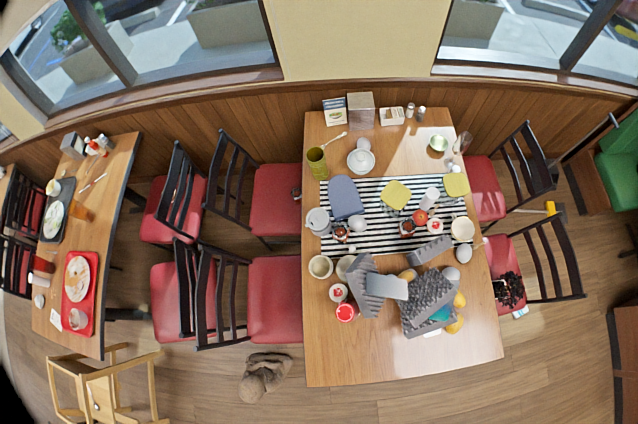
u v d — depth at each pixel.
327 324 0.873
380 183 1.111
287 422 1.243
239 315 1.489
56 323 0.689
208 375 1.308
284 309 1.108
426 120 1.275
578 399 1.318
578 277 0.900
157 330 0.997
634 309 1.312
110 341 1.271
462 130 1.652
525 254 1.769
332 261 0.968
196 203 1.288
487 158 1.519
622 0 0.796
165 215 0.950
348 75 1.159
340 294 0.874
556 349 1.485
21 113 0.759
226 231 1.708
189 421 1.152
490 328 0.893
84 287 0.786
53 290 0.752
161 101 1.080
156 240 1.188
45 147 1.100
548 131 1.729
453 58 1.195
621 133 1.455
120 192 1.015
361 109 1.093
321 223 0.909
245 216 1.763
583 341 1.503
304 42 0.967
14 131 0.829
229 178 1.123
